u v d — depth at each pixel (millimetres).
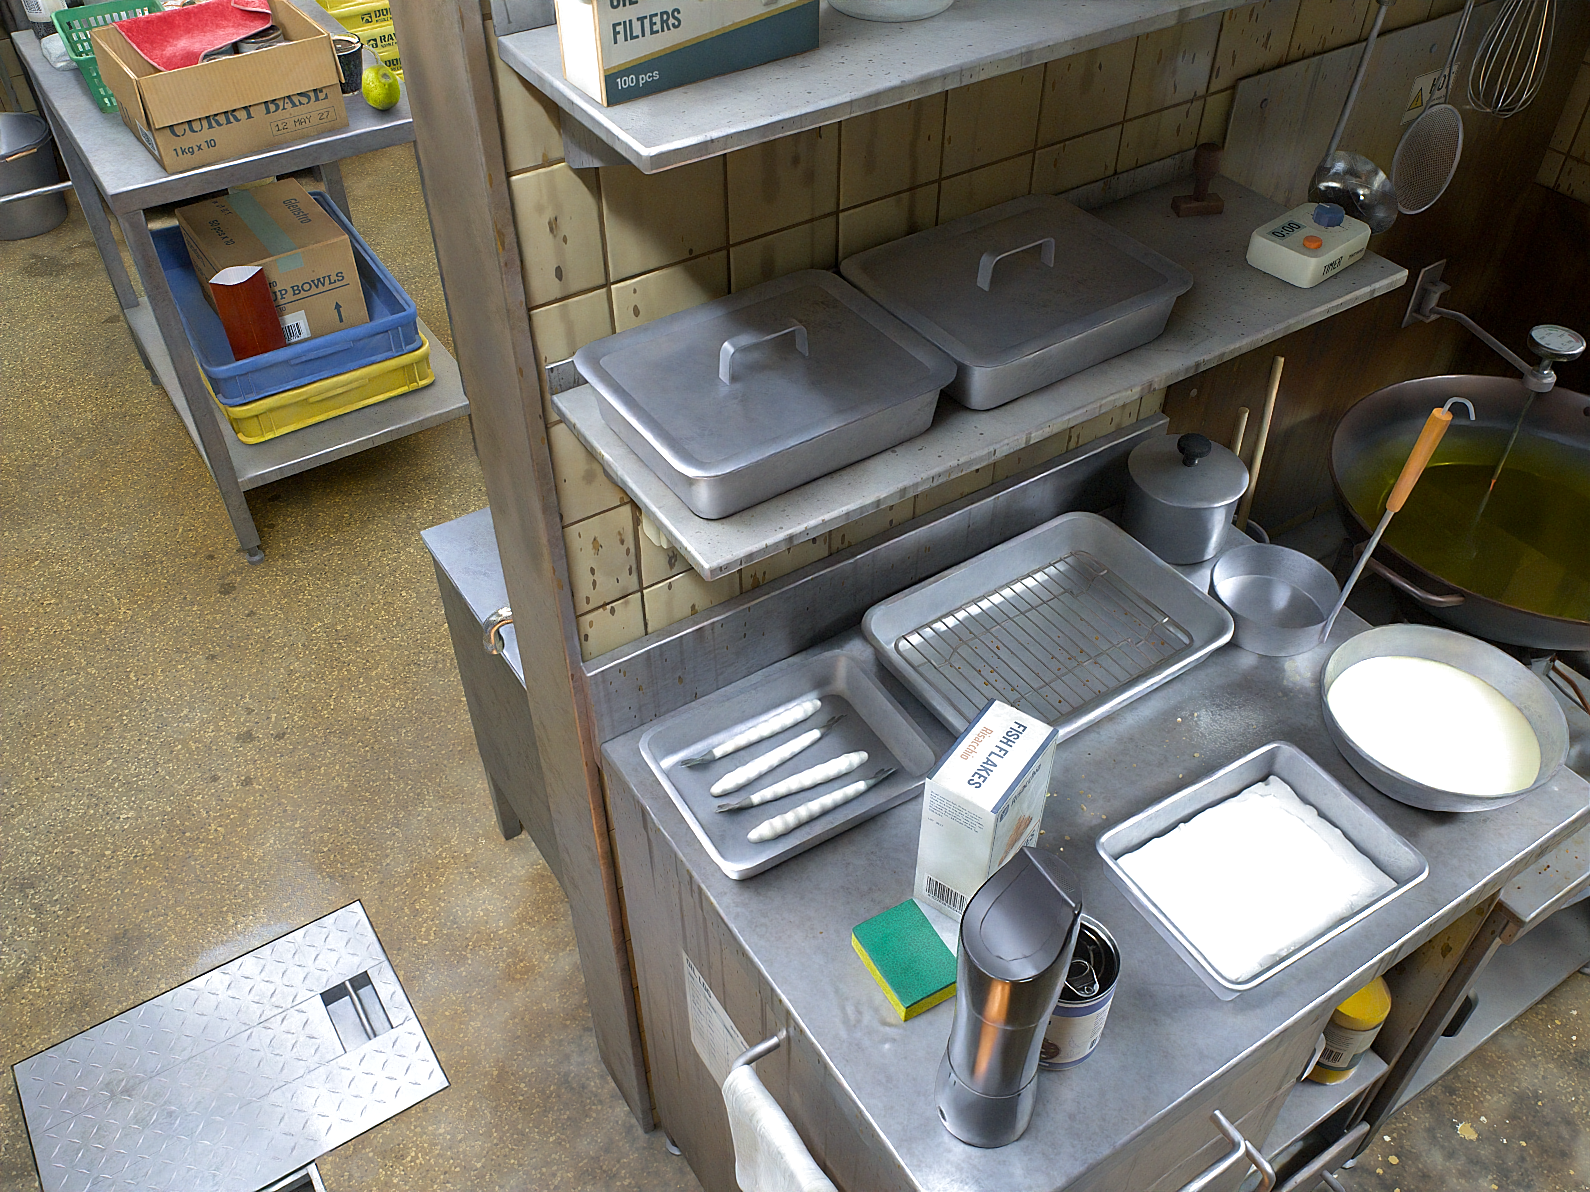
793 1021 1034
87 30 2383
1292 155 1312
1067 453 1400
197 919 2030
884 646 1252
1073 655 1310
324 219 2592
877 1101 982
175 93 2046
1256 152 1278
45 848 2126
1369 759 1124
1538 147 1563
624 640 1200
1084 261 1036
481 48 810
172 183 2110
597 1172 1749
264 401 2511
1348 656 1238
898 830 1159
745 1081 1066
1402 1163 1755
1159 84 1163
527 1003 1926
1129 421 1441
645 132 715
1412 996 1476
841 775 1199
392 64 3836
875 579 1320
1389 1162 1756
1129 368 1015
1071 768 1209
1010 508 1377
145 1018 1911
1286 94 1252
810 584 1268
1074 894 797
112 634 2475
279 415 2557
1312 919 1079
